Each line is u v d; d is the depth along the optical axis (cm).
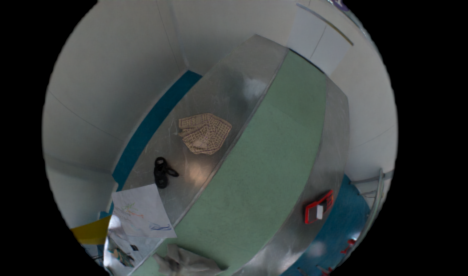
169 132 40.7
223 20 64.3
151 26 64.9
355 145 62.2
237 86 46.0
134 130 124.7
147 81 108.2
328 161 34.9
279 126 40.1
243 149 38.1
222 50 96.3
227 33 75.4
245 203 32.6
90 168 69.7
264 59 51.9
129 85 89.3
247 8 45.9
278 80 47.0
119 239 23.8
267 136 39.1
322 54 42.0
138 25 52.9
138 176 35.7
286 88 45.6
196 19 72.0
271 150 37.6
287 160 36.3
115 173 107.6
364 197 64.4
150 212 31.4
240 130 40.2
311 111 41.9
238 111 42.5
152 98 130.1
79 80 32.3
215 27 74.3
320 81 48.3
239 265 23.4
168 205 32.7
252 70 49.0
